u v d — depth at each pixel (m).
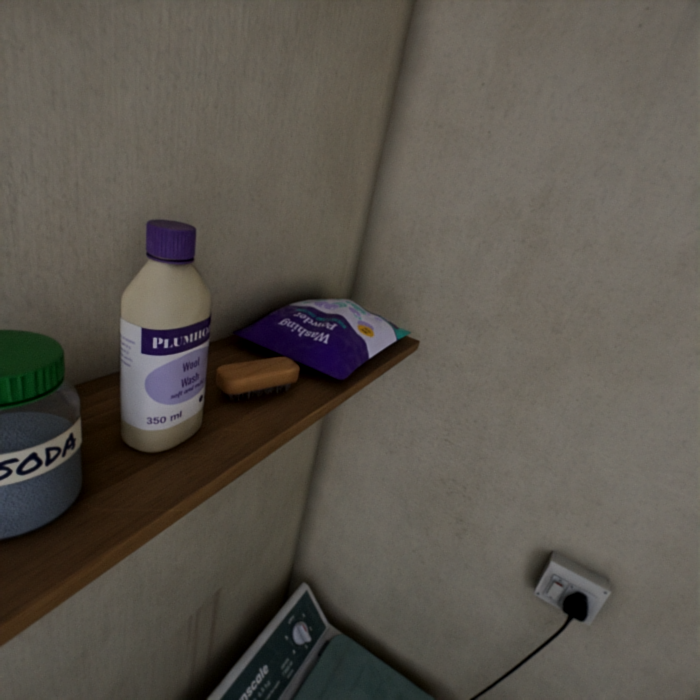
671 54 0.594
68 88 0.343
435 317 0.855
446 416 0.899
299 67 0.552
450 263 0.814
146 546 0.639
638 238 0.665
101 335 0.448
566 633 0.894
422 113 0.769
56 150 0.352
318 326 0.604
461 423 0.887
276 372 0.485
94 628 0.605
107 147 0.385
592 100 0.649
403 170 0.811
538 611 0.912
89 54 0.347
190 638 0.866
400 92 0.778
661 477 0.734
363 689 1.027
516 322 0.783
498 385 0.829
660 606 0.789
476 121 0.731
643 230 0.659
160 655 0.789
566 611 0.820
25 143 0.332
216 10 0.427
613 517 0.789
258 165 0.553
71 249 0.391
